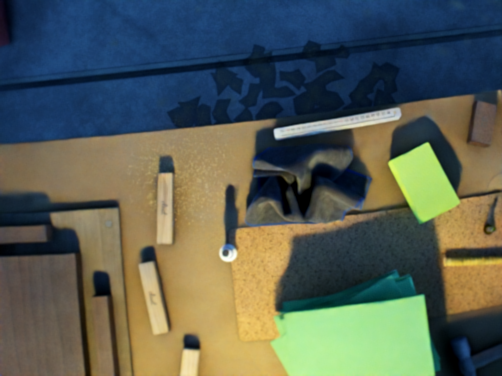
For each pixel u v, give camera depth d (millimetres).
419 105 1155
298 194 1067
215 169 1116
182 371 975
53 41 2041
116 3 2086
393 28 2053
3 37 2044
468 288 1037
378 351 914
